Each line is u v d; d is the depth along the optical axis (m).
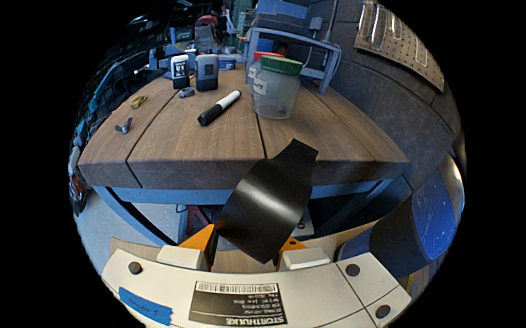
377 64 0.325
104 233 0.584
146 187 0.177
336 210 0.606
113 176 0.146
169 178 0.172
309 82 0.541
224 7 0.987
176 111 0.227
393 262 0.079
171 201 0.229
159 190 0.202
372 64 0.346
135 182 0.166
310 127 0.250
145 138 0.167
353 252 0.136
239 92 0.282
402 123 0.291
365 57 0.365
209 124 0.209
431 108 0.185
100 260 0.395
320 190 0.278
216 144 0.180
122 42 2.291
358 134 0.276
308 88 0.456
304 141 0.215
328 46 0.310
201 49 0.699
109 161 0.128
